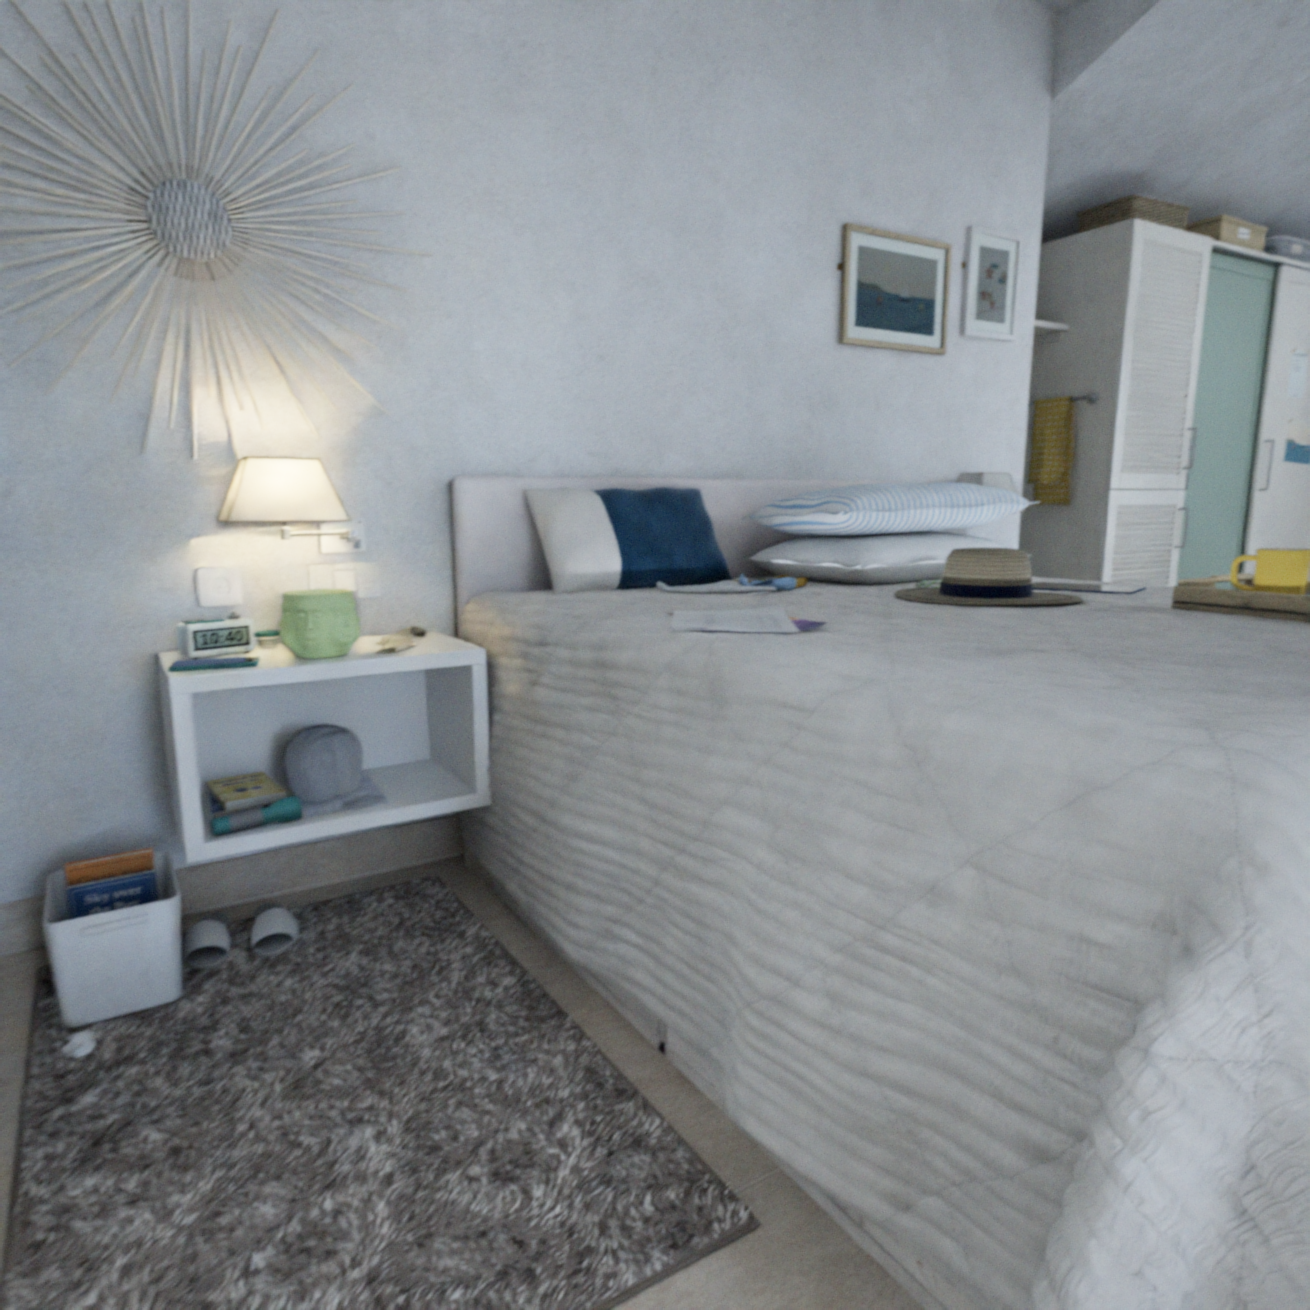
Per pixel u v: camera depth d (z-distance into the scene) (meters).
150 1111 1.351
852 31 2.618
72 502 1.789
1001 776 0.873
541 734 1.755
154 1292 1.045
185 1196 1.186
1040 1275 0.740
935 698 0.976
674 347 2.455
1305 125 3.567
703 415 2.536
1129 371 3.523
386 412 2.067
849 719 1.050
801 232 2.625
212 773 1.978
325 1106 1.354
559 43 2.171
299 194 1.913
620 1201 1.167
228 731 1.982
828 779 1.076
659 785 1.385
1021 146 3.051
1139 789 0.766
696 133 2.398
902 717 0.984
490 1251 1.093
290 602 1.776
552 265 2.239
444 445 2.159
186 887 1.988
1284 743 0.726
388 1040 1.517
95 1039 1.530
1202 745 0.749
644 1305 1.026
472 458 2.200
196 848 1.681
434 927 1.910
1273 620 1.553
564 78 2.189
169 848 1.969
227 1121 1.326
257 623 1.996
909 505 2.284
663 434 2.476
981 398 3.130
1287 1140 0.653
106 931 1.553
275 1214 1.154
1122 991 0.769
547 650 1.738
